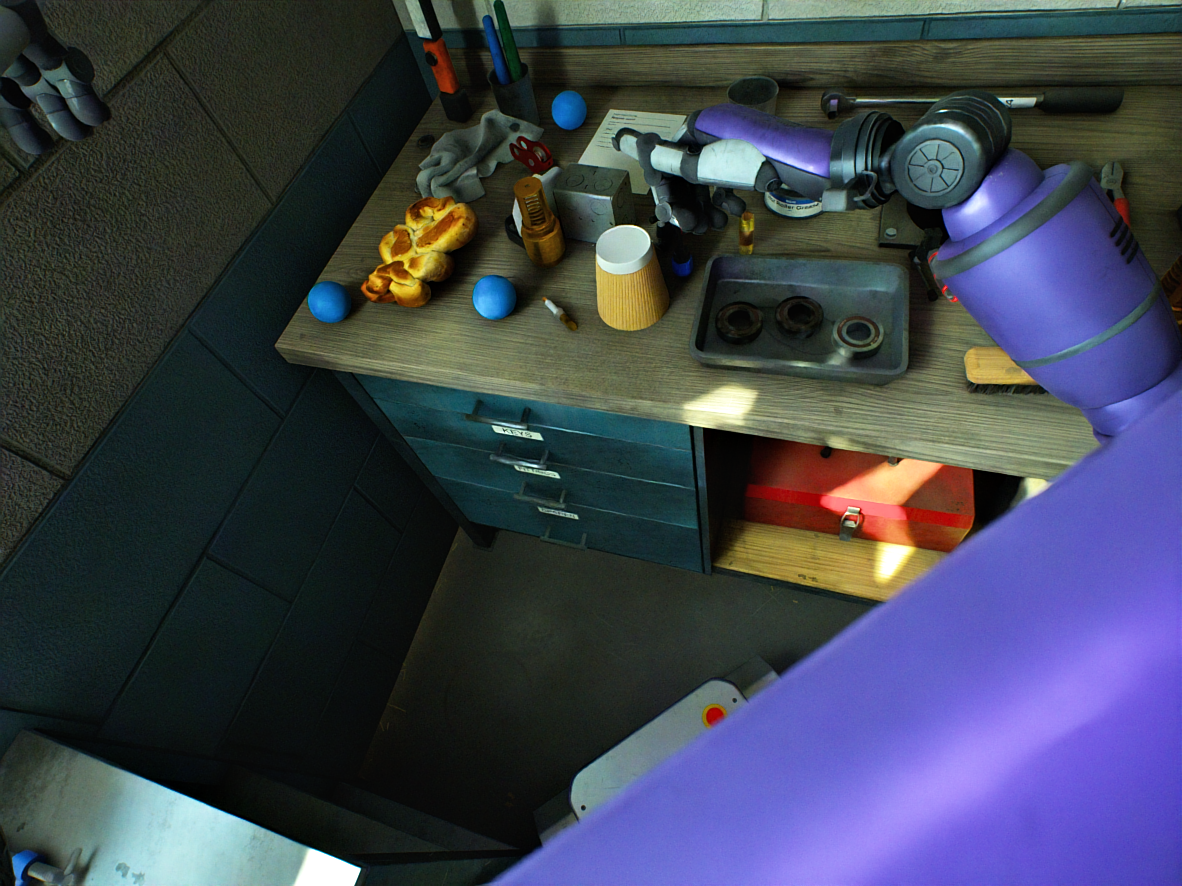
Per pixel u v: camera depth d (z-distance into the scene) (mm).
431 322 988
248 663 1142
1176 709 68
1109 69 982
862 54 1061
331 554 1314
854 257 911
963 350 802
